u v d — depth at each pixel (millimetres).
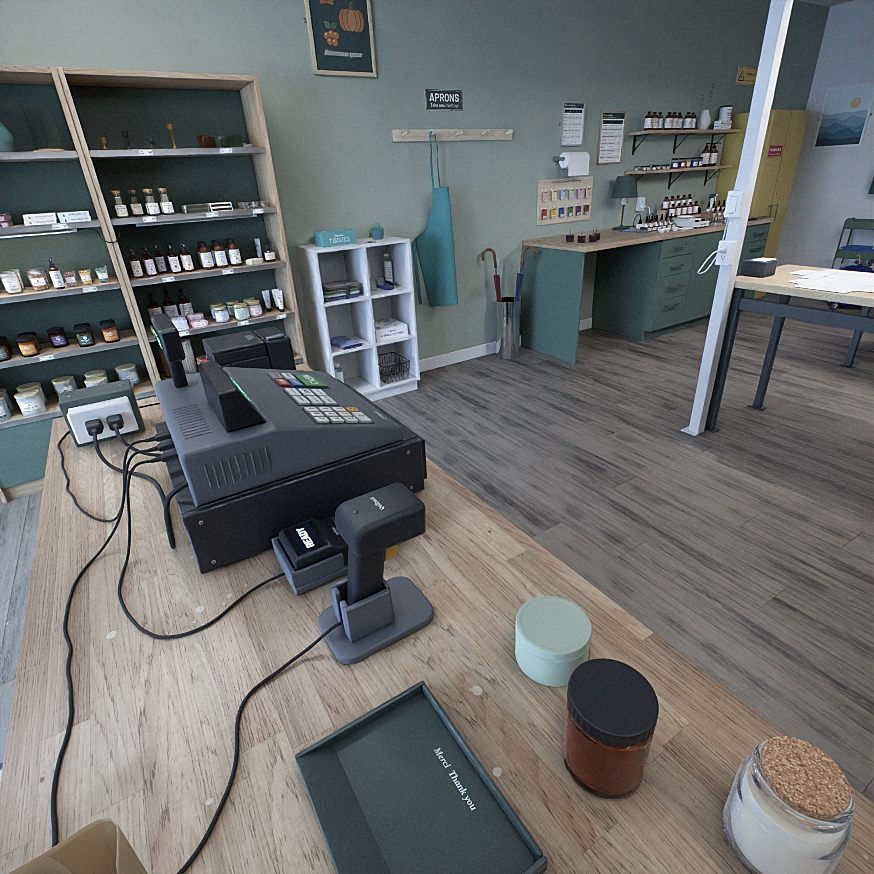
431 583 684
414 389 3770
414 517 558
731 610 1781
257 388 868
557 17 3651
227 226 2998
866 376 3581
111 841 234
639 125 4418
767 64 2164
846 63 5217
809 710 1447
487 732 498
